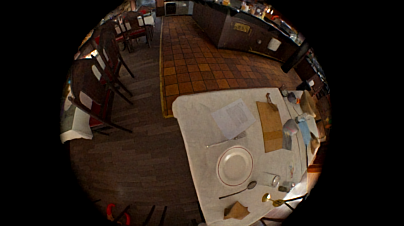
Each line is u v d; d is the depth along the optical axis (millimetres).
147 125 1120
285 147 402
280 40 1349
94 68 537
